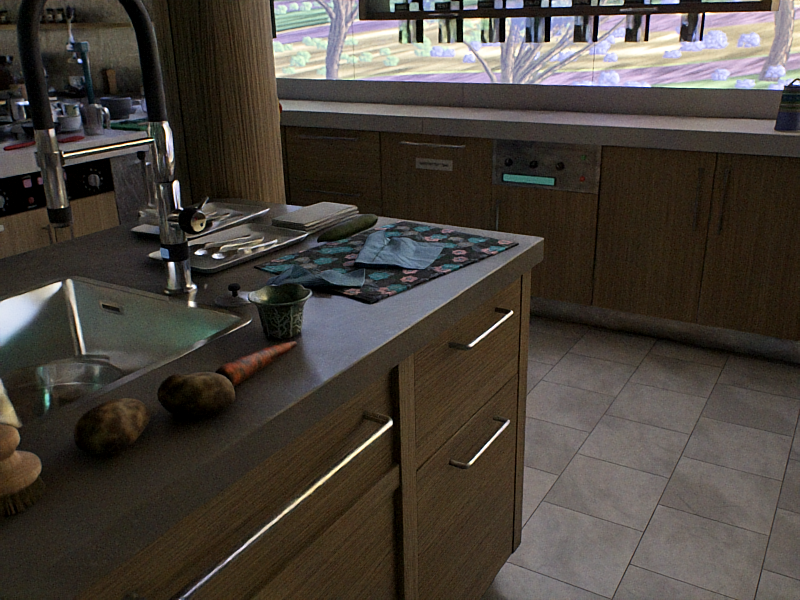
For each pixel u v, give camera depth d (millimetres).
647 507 2223
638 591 1903
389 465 1288
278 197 2204
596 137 3149
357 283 1373
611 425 2668
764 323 3050
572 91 3557
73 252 1631
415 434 1327
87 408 968
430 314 1253
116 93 4982
